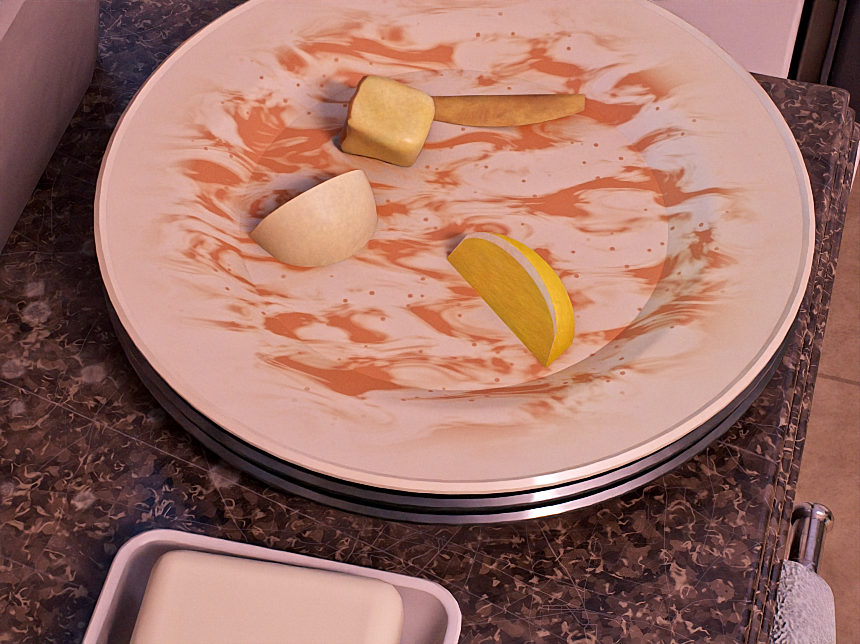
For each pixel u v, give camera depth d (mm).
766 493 668
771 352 652
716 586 643
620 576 646
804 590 942
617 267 697
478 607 638
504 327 678
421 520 630
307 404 640
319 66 753
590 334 677
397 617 599
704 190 710
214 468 672
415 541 654
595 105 749
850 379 1845
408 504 623
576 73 754
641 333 671
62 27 727
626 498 666
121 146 712
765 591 655
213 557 608
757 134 721
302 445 626
